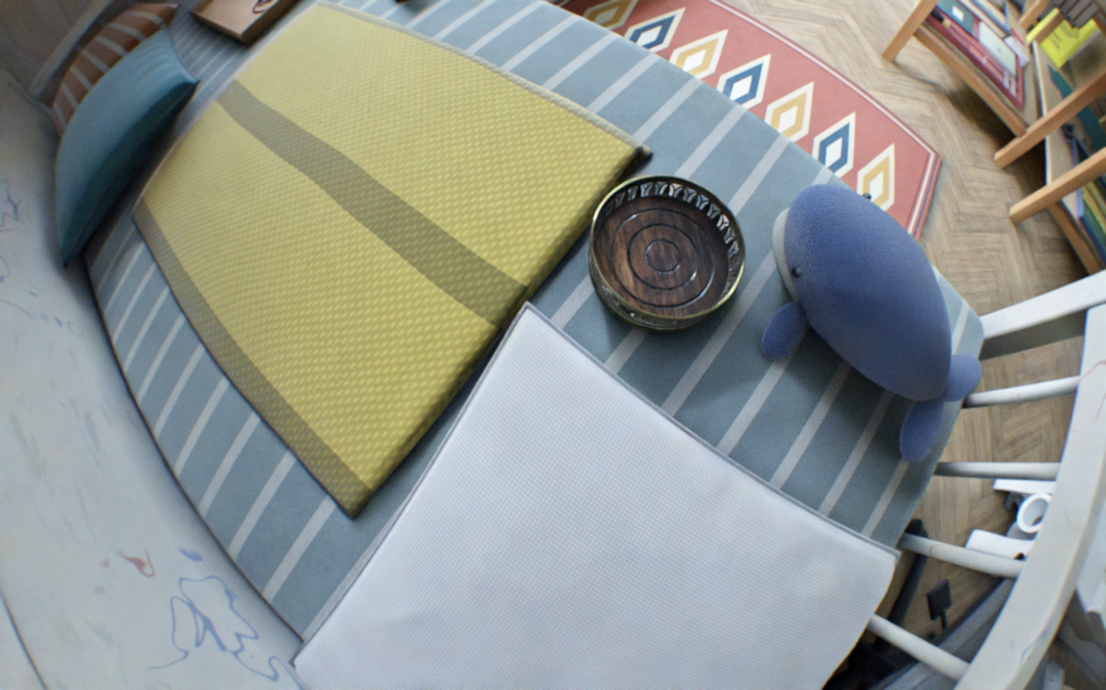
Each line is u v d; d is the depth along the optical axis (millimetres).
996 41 829
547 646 204
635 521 229
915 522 711
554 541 221
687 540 228
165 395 339
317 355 345
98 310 376
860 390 359
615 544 223
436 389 341
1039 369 815
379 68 412
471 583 214
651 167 398
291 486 329
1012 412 788
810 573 230
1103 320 209
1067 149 776
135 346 349
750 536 234
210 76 436
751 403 355
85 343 313
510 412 254
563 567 216
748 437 349
